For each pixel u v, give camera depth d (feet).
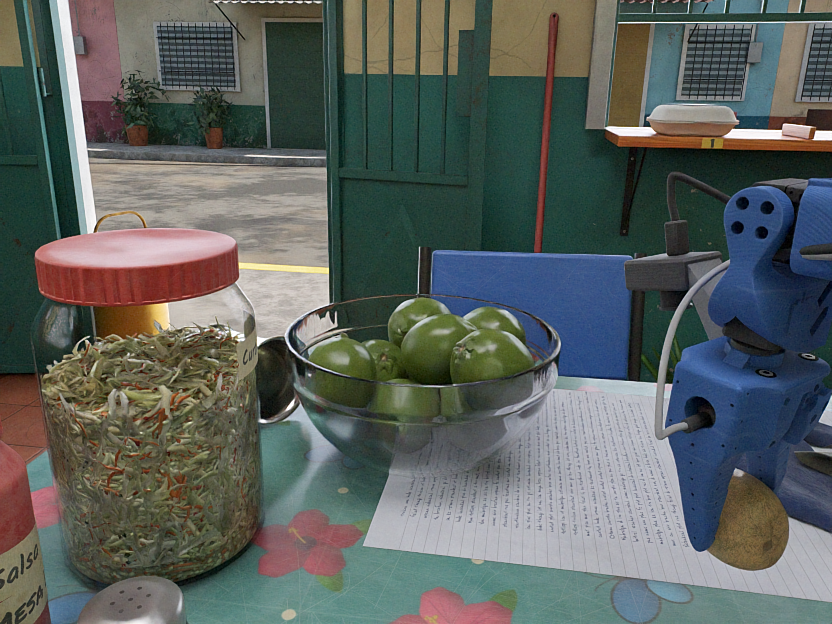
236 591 1.426
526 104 7.120
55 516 1.664
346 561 1.521
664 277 1.154
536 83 7.047
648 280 1.180
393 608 1.386
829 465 1.917
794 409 0.978
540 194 6.940
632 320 3.503
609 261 3.468
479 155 6.742
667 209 7.198
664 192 7.154
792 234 0.891
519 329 2.022
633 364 3.508
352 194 7.408
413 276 7.387
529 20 6.889
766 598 1.438
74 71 8.242
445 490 1.795
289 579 1.462
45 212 8.036
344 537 1.601
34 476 1.831
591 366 3.519
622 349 3.503
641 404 2.318
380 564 1.513
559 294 3.495
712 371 0.973
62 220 8.334
